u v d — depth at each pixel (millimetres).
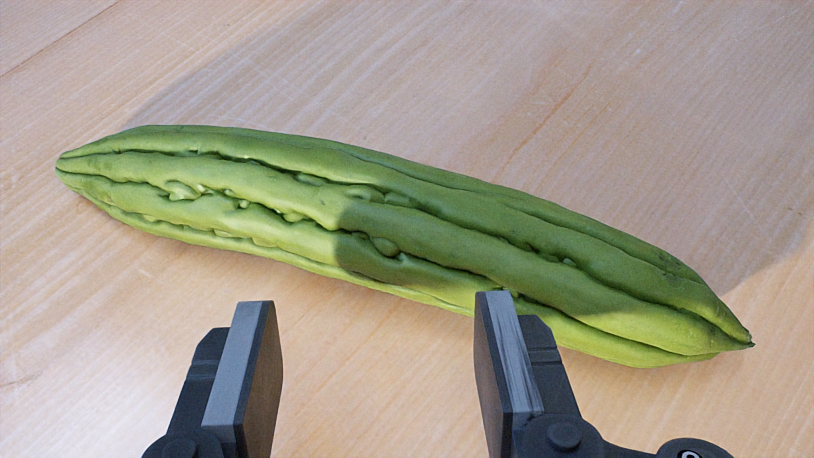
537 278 164
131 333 192
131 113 235
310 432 177
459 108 236
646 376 185
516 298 168
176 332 192
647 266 164
